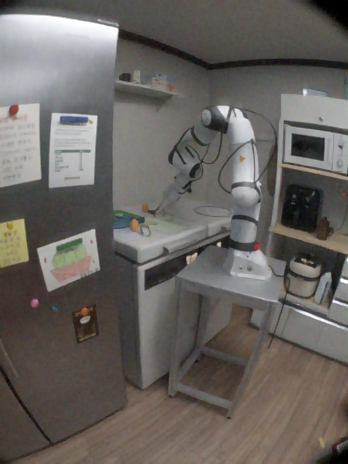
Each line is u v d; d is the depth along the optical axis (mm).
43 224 659
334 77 1286
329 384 1209
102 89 662
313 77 1420
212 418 1133
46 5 777
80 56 569
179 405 1238
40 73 509
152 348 1248
